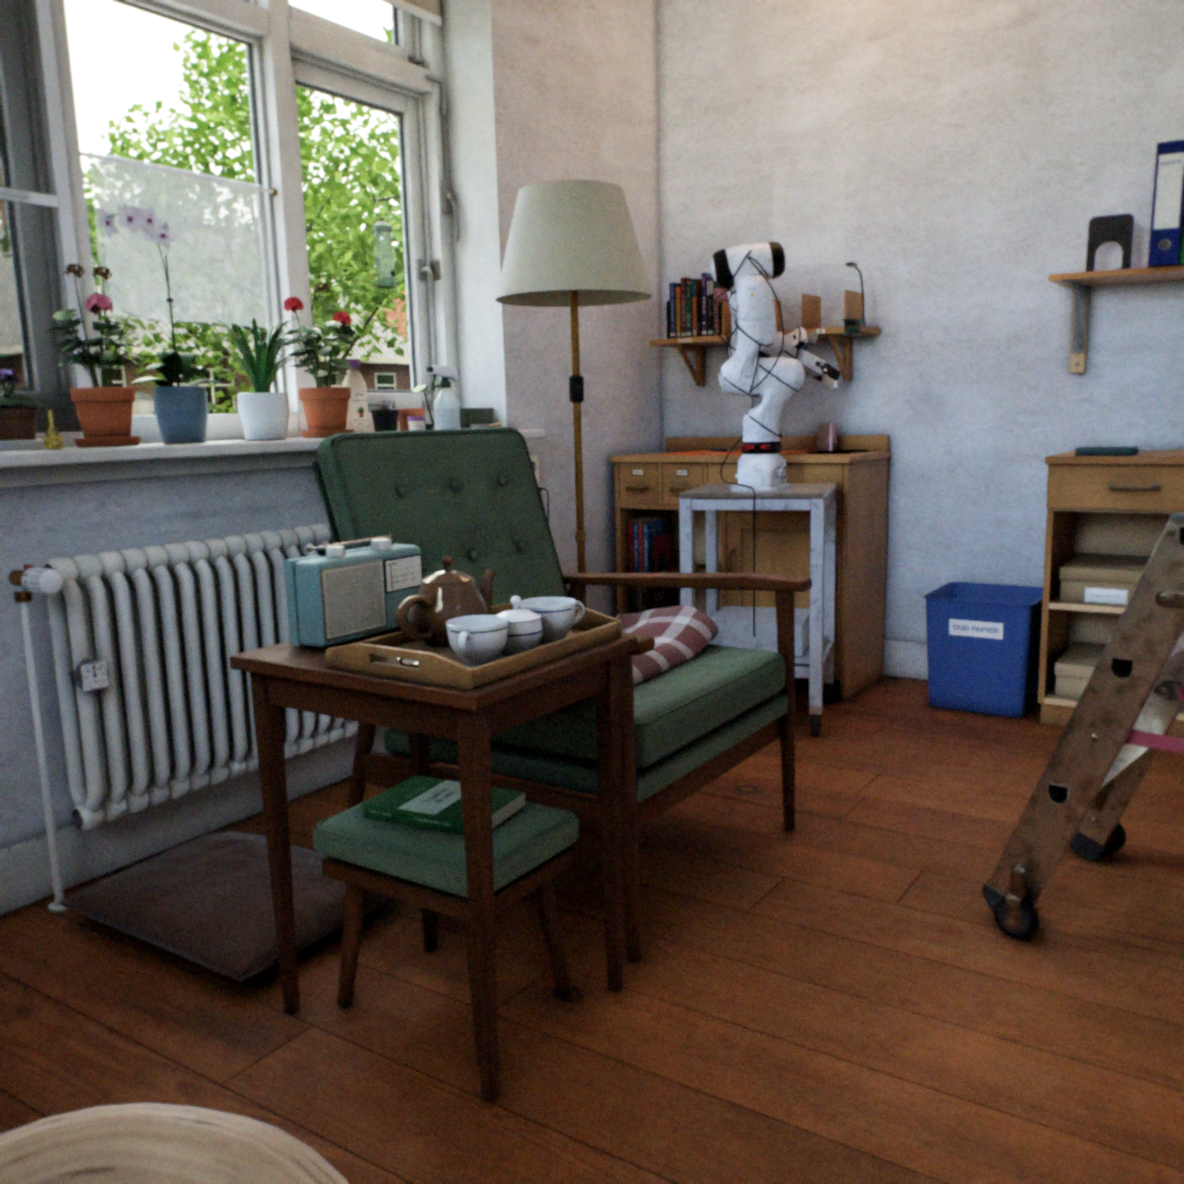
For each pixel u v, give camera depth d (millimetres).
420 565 1773
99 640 2087
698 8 3772
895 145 3471
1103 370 3236
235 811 2526
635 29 3754
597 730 1672
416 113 3214
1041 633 3087
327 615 1608
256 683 1607
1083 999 1690
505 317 3265
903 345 3558
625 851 1804
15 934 1997
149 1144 195
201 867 2032
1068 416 3311
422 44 3184
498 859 1525
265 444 2403
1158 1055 1541
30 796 2123
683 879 2161
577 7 3458
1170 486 2826
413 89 3157
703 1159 1350
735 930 1943
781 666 2278
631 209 3818
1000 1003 1685
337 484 2102
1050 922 1943
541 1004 1715
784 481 3192
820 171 3621
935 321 3489
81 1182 192
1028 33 3205
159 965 1869
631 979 1784
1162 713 2068
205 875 1995
